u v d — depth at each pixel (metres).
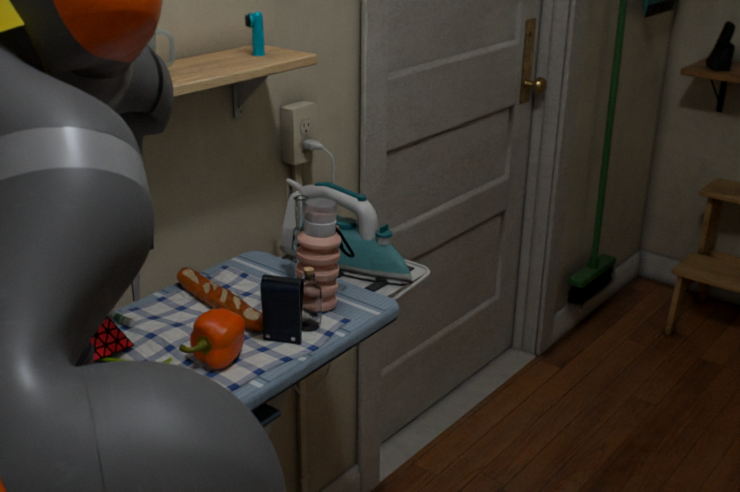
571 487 2.368
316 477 2.156
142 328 1.368
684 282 3.112
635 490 2.360
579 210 2.999
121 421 0.484
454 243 2.577
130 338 1.339
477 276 2.743
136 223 0.596
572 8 2.548
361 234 1.569
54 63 0.698
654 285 3.518
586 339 3.111
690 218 3.403
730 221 3.306
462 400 2.739
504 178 2.698
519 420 2.652
